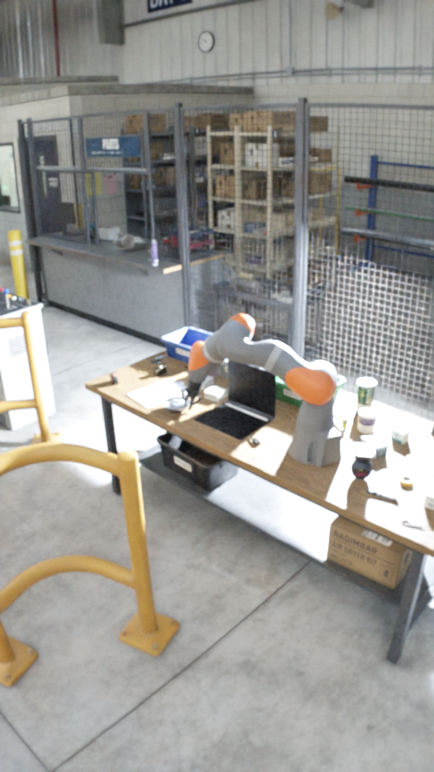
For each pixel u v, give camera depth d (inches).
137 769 79.27
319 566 121.02
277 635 104.23
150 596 99.49
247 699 91.30
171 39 402.21
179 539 130.61
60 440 169.32
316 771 78.15
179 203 200.48
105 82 447.03
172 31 398.67
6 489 148.70
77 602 112.66
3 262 382.16
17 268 274.83
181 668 97.75
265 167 249.01
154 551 126.98
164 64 414.96
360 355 224.16
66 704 90.17
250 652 100.76
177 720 87.70
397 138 312.95
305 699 90.72
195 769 79.31
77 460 90.69
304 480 96.52
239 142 250.70
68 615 109.35
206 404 122.29
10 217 355.40
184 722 87.33
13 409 161.52
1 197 366.20
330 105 147.60
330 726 85.46
